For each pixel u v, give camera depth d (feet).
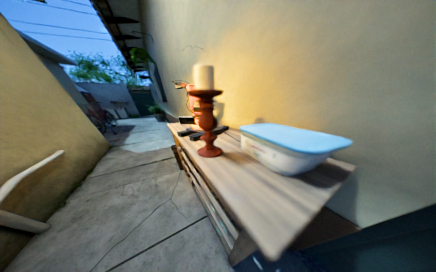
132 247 1.773
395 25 0.522
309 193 0.547
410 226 0.738
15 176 1.941
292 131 0.798
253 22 1.063
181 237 1.891
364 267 1.096
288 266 1.539
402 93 0.563
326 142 0.583
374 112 0.654
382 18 0.541
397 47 0.535
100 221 2.173
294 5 0.786
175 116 7.254
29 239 1.896
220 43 1.531
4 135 2.096
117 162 4.322
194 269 1.528
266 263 1.571
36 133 2.642
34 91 2.995
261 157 0.790
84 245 1.809
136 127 10.416
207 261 1.602
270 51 1.023
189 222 2.125
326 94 0.802
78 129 4.041
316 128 0.923
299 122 1.019
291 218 0.433
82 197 2.738
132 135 7.882
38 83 3.202
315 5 0.705
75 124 3.993
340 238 1.144
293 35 0.846
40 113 2.921
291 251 1.691
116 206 2.482
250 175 0.687
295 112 1.019
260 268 1.526
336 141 0.589
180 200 2.603
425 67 0.498
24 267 1.577
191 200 2.598
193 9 1.785
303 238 1.409
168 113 10.245
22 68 2.921
